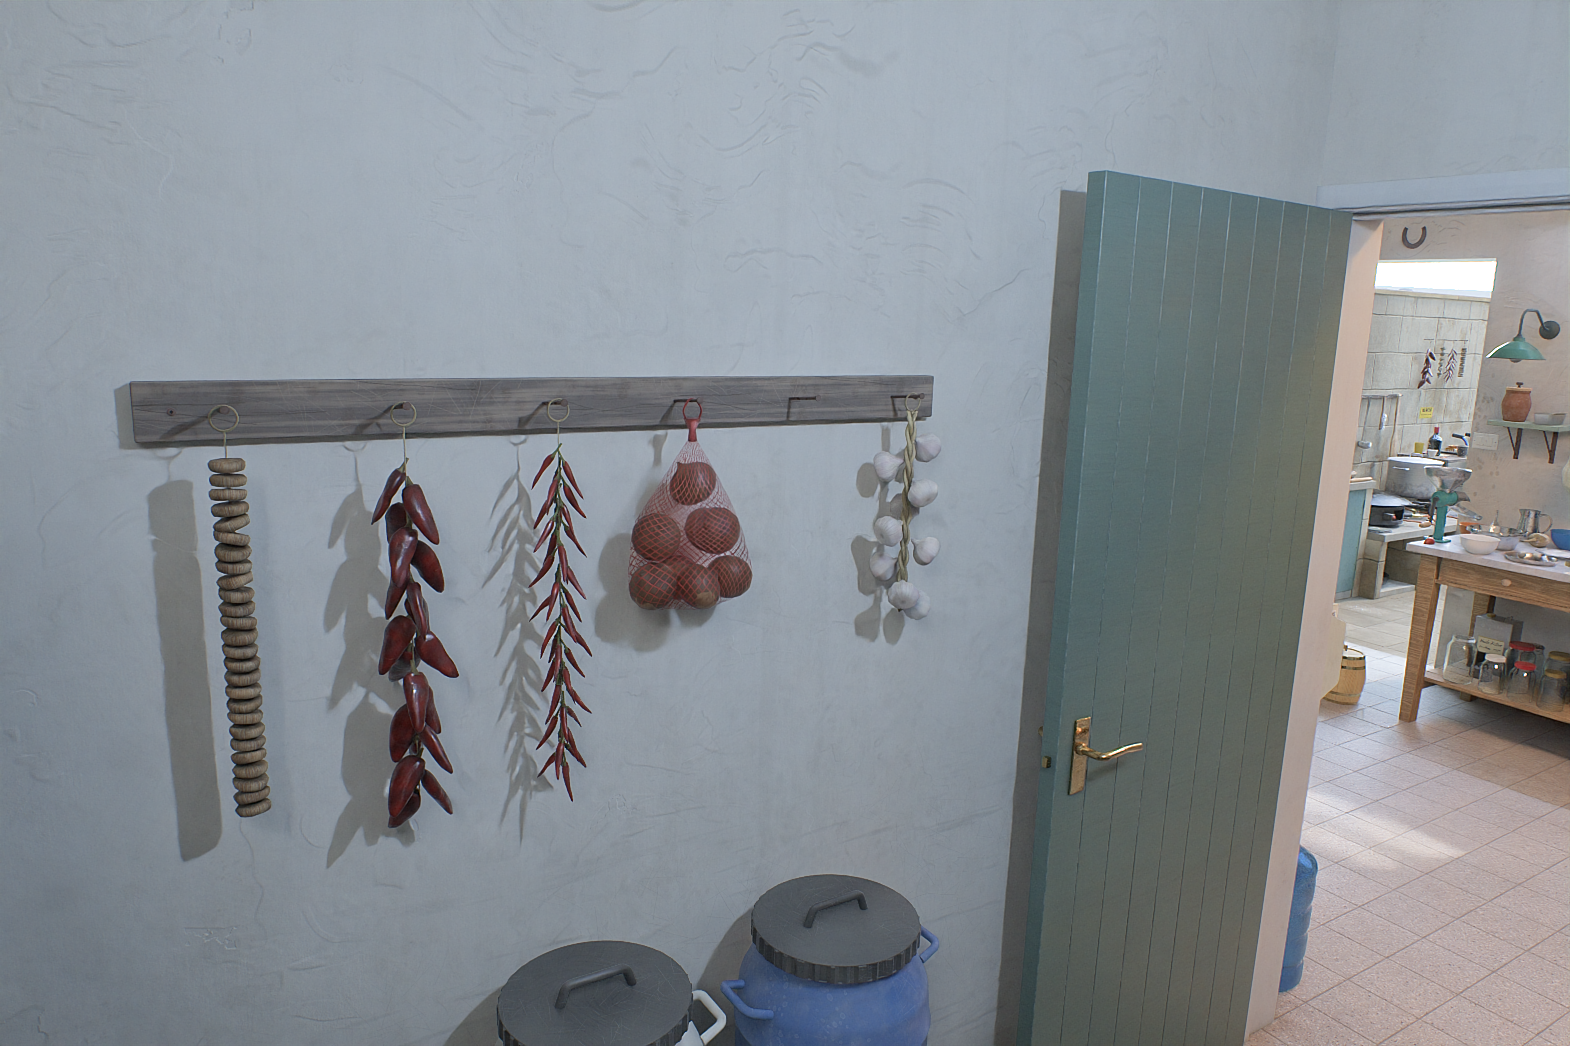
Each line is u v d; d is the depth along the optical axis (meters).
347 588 1.399
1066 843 2.066
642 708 1.670
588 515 1.562
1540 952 3.179
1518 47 1.985
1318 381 2.317
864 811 1.958
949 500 1.929
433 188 1.365
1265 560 2.317
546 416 1.477
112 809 1.297
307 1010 1.473
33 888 1.266
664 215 1.539
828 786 1.901
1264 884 2.589
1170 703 2.194
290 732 1.394
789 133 1.621
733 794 1.794
